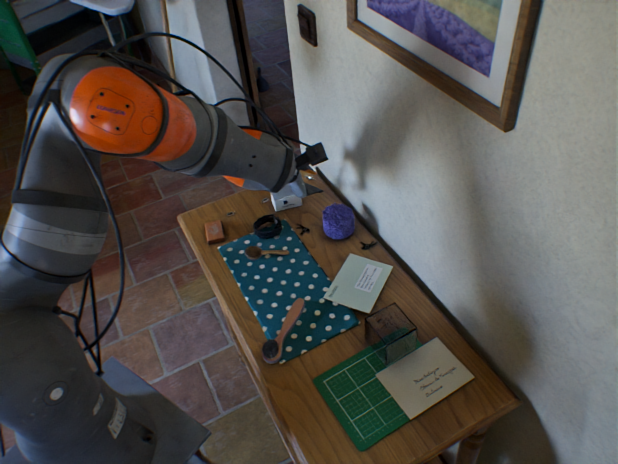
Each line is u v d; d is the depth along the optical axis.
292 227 1.406
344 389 1.052
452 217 1.021
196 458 1.734
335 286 1.234
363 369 1.081
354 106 1.220
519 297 0.923
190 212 1.484
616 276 0.709
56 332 0.800
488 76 0.777
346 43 1.140
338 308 1.196
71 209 0.751
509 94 0.735
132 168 2.962
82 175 0.785
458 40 0.806
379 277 1.251
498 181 0.854
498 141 0.818
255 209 1.471
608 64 0.601
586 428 0.895
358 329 1.155
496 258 0.941
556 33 0.648
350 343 1.131
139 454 1.027
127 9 2.363
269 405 1.645
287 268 1.299
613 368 0.781
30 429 0.790
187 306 2.213
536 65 0.694
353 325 1.162
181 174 2.884
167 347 2.073
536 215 0.804
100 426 0.929
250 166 1.003
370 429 0.989
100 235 0.798
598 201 0.688
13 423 0.772
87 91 0.708
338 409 1.023
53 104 0.723
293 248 1.347
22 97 3.674
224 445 1.770
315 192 1.351
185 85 3.132
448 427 0.983
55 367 0.774
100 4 2.389
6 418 0.762
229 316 1.213
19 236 0.744
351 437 0.981
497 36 0.731
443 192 1.016
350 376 1.072
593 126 0.651
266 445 1.759
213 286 1.284
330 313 1.190
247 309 1.220
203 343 2.073
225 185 2.782
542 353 0.926
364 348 1.119
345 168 1.408
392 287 1.232
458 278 1.089
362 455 0.958
